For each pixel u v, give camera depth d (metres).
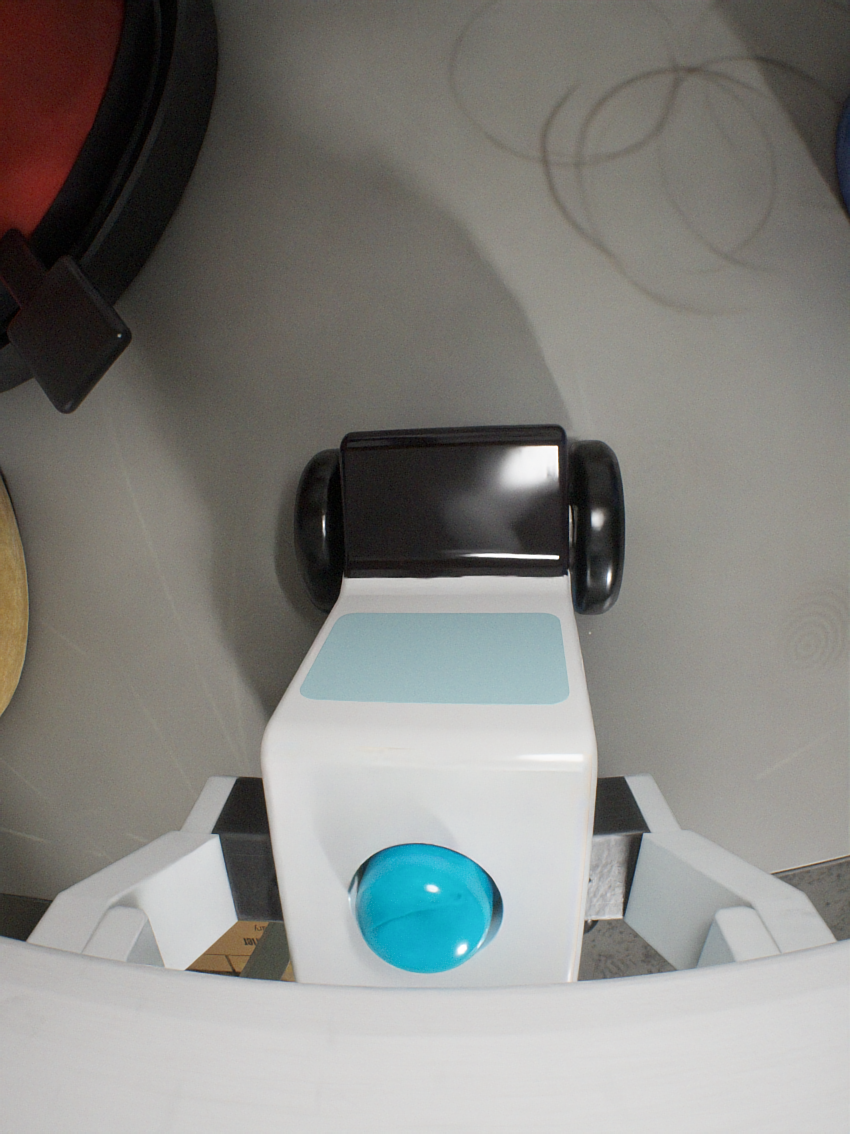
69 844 0.196
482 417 0.148
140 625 0.173
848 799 0.148
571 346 0.141
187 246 0.152
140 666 0.176
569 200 0.135
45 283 0.118
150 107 0.130
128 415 0.163
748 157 0.125
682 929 0.073
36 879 0.203
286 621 0.165
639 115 0.128
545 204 0.136
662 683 0.151
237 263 0.151
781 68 0.118
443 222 0.141
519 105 0.132
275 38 0.137
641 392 0.140
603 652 0.153
